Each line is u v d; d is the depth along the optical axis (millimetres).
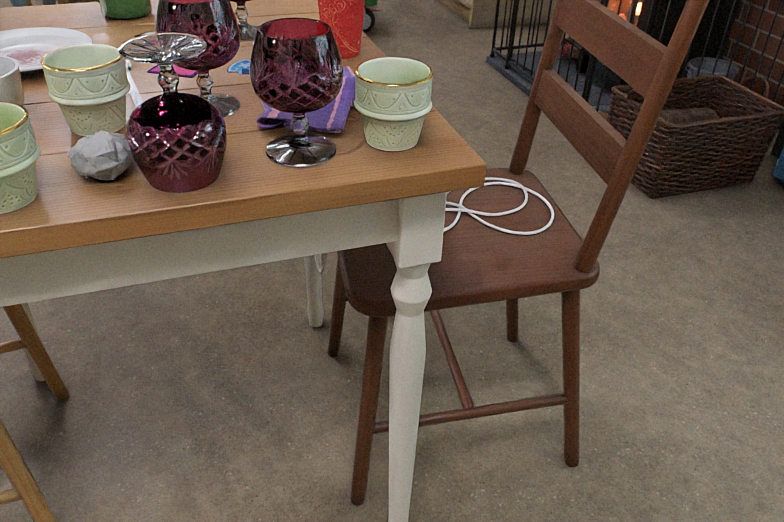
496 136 2468
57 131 738
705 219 2040
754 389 1475
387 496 1233
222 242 701
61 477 1247
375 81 735
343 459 1297
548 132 2507
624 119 2165
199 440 1324
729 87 2277
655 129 2036
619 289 1750
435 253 787
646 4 2416
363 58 949
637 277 1794
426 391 1444
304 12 1120
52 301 1651
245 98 824
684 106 2334
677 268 1832
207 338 1559
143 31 1019
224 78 875
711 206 2103
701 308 1696
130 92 817
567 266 1052
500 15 3499
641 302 1709
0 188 584
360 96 691
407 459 1000
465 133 2481
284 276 1757
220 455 1296
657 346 1578
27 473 1006
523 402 1189
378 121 695
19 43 939
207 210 631
